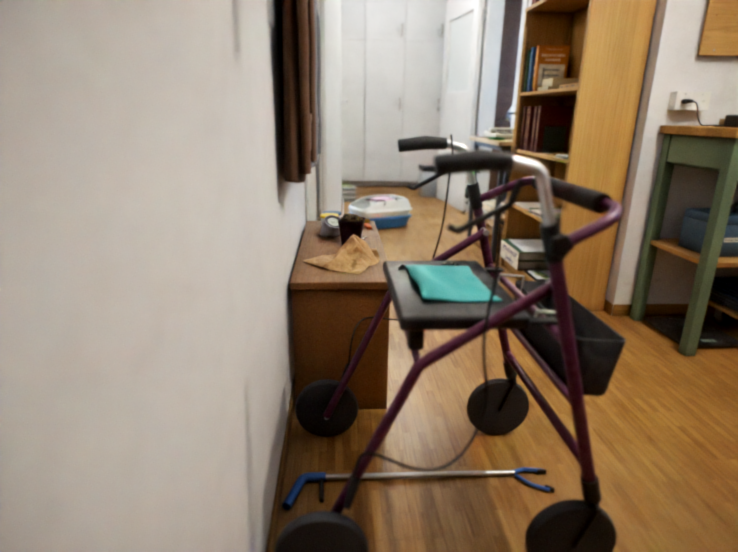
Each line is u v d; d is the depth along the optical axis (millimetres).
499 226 858
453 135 5155
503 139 3160
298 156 1271
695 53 2085
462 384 1803
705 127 1894
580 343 968
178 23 488
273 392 1185
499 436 1514
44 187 263
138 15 389
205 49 588
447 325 926
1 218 229
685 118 2166
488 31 4423
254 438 914
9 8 236
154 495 417
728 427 1572
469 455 1428
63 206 281
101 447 325
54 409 271
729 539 1154
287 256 1534
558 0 2484
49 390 267
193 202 535
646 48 2125
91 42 314
